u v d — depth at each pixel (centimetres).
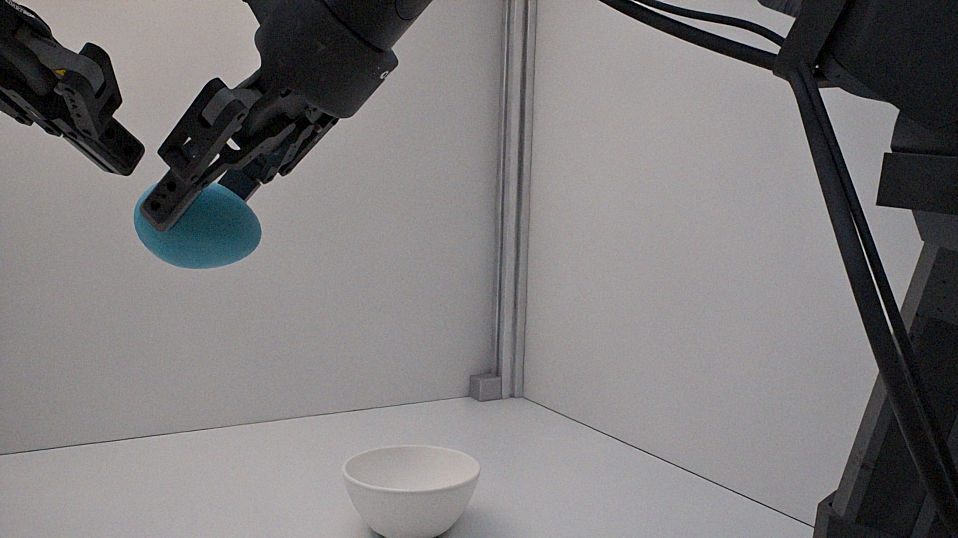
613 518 95.6
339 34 49.0
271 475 105.3
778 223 97.6
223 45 117.3
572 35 129.0
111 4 109.9
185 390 120.1
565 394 133.6
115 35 110.5
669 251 112.9
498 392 141.6
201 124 48.4
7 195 106.6
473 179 139.0
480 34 136.6
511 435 123.5
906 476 31.5
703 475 109.0
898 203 29.7
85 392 113.7
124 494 98.1
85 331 112.8
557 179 133.5
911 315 31.2
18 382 109.6
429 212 135.8
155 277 116.4
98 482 101.4
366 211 130.5
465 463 93.9
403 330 135.9
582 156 127.9
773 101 97.6
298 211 125.2
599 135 124.4
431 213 136.0
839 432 91.7
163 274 116.9
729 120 103.3
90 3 108.7
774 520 96.4
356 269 130.7
